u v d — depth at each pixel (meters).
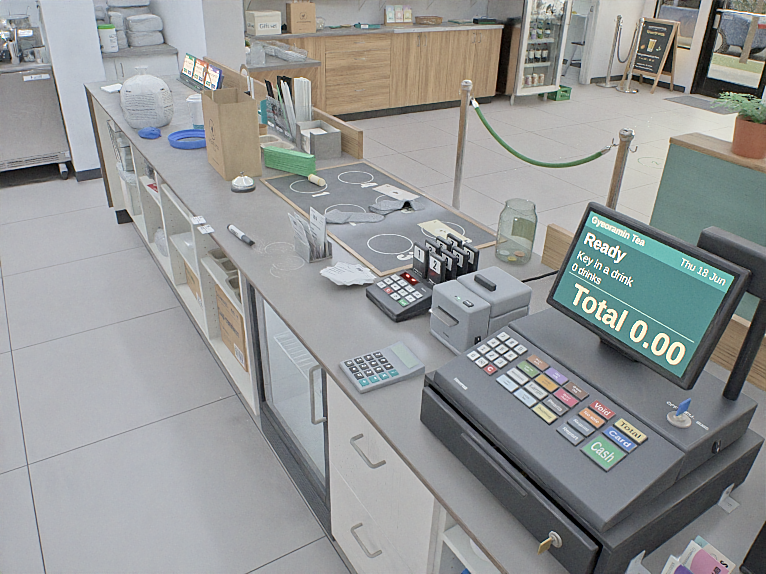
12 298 3.054
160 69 4.624
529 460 0.816
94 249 3.560
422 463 0.957
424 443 0.996
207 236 2.367
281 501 1.996
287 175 2.089
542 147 5.620
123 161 3.328
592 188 4.696
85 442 2.195
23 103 4.158
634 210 4.326
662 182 2.445
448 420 0.940
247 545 1.842
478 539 0.836
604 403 0.859
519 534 0.843
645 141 5.940
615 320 0.915
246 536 1.871
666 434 0.794
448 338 1.211
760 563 0.754
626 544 0.732
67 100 4.252
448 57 6.466
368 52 5.930
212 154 2.127
